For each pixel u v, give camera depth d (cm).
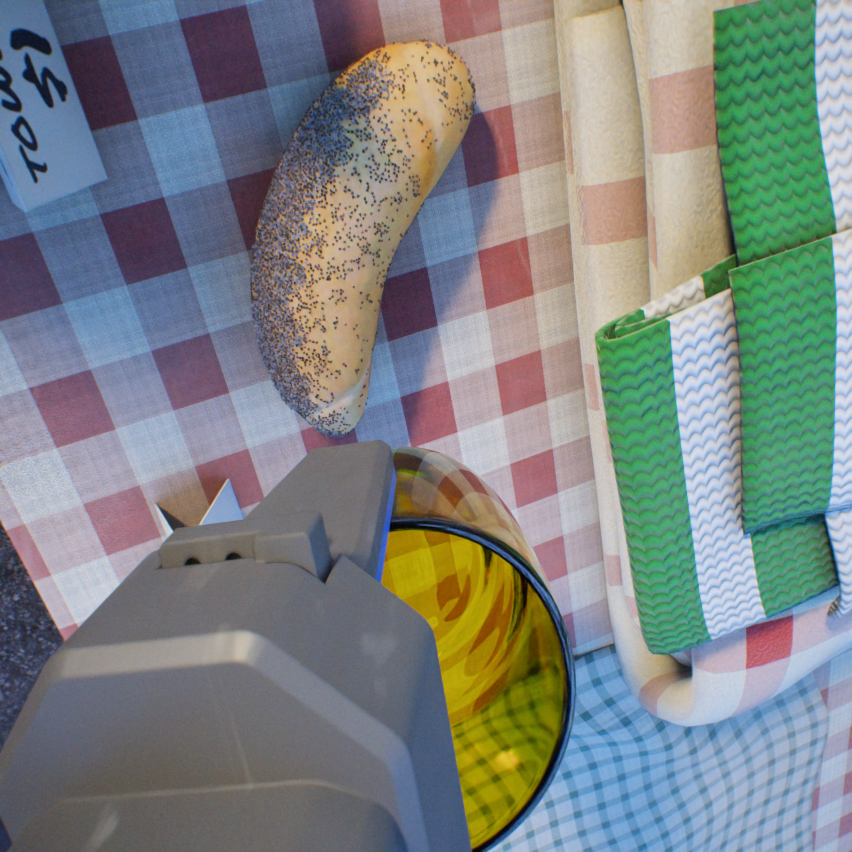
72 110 24.7
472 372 33.9
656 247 27.9
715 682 32.8
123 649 7.7
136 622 8.1
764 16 20.9
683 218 24.7
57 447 29.4
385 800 7.9
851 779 58.2
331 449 15.5
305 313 26.1
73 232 26.6
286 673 7.6
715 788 52.7
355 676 8.1
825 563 28.8
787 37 21.3
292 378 27.3
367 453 14.8
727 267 23.3
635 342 22.3
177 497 31.8
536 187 31.4
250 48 26.1
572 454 37.4
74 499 30.4
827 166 22.4
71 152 24.4
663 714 38.0
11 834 8.6
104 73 25.1
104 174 26.1
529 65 29.4
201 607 8.2
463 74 26.5
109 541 31.6
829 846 61.3
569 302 34.0
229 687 7.6
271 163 27.8
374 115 24.7
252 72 26.5
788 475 25.4
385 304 31.3
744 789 54.0
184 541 9.2
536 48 29.2
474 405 34.6
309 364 27.0
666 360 22.9
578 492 38.5
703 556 26.7
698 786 52.0
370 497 12.8
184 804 7.9
